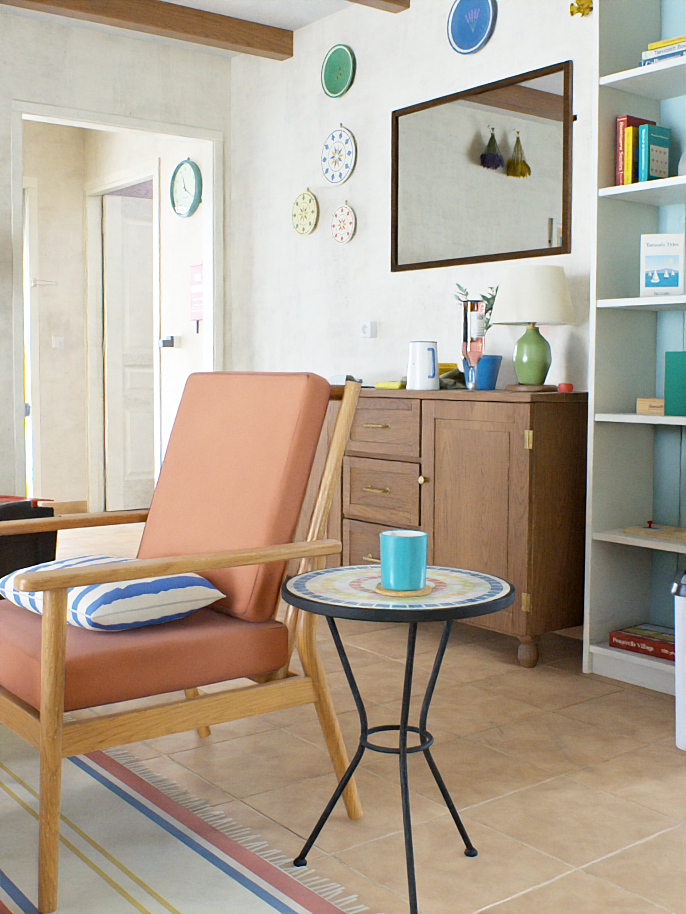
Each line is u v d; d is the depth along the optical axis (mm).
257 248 5224
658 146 3115
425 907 1828
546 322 3639
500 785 2379
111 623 1955
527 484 3244
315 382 2146
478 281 4026
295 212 4914
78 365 6849
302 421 2134
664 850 2045
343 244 4677
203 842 2073
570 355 3685
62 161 6700
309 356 4913
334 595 1789
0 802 2253
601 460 3245
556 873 1953
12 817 2177
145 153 6121
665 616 3387
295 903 1833
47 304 6698
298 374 2175
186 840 2081
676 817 2199
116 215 6860
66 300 6773
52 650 1762
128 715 1861
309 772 2456
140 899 1841
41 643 1933
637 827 2152
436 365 3708
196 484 2352
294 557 2039
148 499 7110
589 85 3567
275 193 5081
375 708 2929
